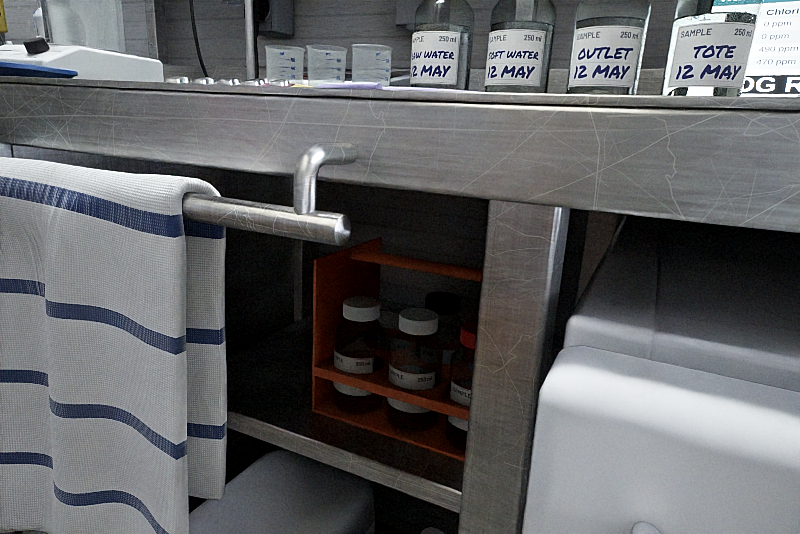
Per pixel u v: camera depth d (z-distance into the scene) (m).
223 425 0.309
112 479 0.320
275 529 0.657
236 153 0.285
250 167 0.282
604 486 0.196
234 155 0.285
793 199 0.183
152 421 0.285
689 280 0.331
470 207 0.824
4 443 0.344
